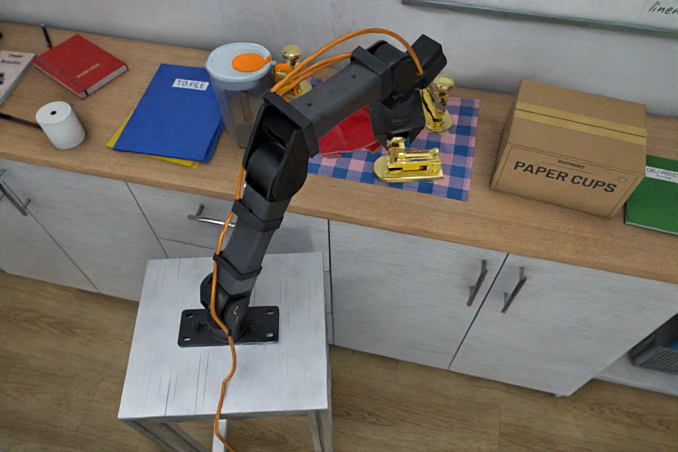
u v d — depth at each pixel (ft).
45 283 6.628
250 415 3.006
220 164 3.856
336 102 2.412
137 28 4.678
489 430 5.555
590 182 3.332
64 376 5.935
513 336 4.613
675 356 5.174
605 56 3.851
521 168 3.436
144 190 4.009
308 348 3.129
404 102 2.842
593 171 3.251
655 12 3.479
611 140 3.292
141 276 5.487
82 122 4.124
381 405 5.716
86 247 5.189
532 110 3.453
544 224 3.520
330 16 4.113
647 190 3.629
